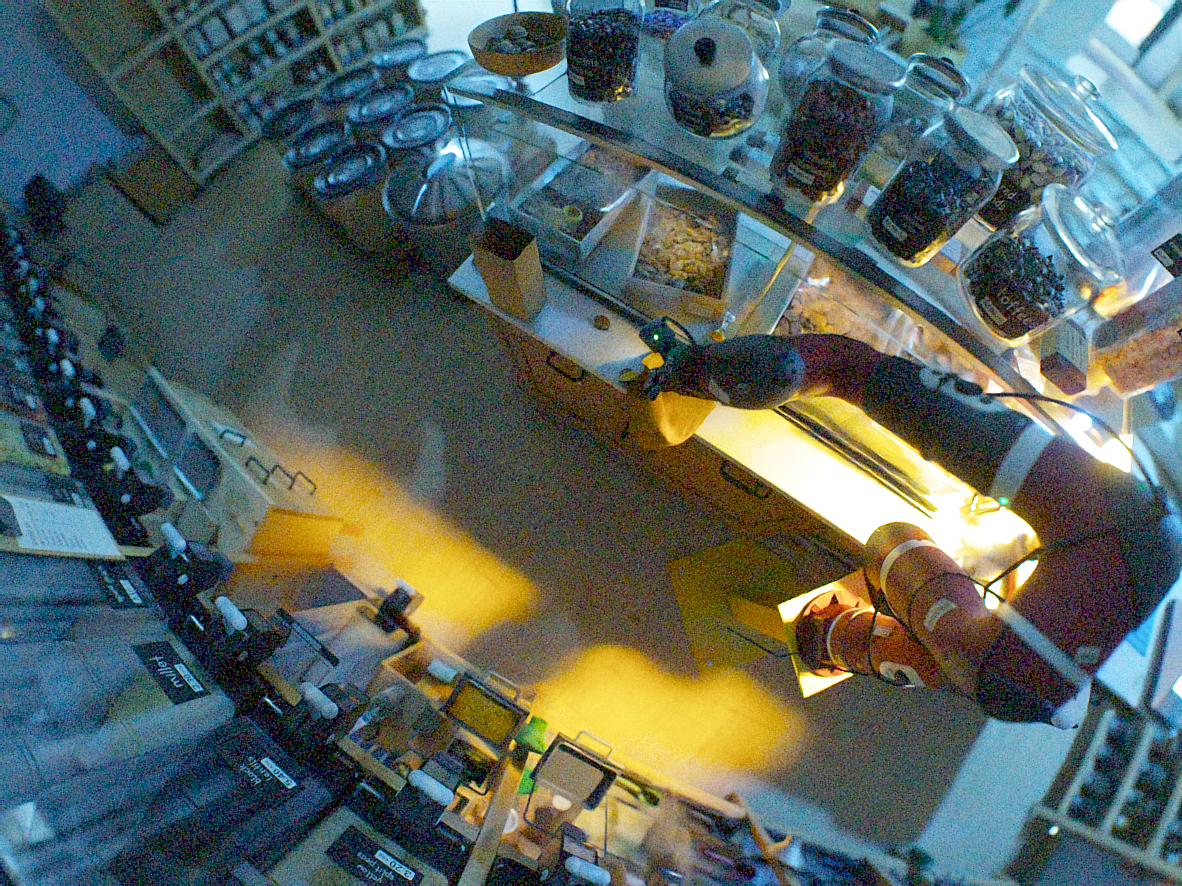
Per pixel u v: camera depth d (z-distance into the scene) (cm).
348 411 176.5
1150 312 34.7
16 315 76.4
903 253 45.8
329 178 150.2
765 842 97.3
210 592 93.7
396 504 164.8
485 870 50.0
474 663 146.9
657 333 65.9
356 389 179.7
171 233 215.7
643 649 149.6
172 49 158.9
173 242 212.8
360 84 174.0
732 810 115.6
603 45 45.7
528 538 161.9
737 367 47.8
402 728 96.4
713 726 140.0
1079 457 24.8
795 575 157.6
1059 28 126.3
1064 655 20.1
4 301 73.3
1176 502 144.0
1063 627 20.8
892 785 127.9
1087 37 117.3
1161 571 16.6
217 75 185.9
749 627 150.6
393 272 188.4
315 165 154.1
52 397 65.5
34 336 76.6
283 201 218.1
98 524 54.4
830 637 78.3
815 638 83.0
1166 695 56.9
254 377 181.5
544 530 162.9
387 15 246.3
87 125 145.4
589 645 149.9
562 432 174.7
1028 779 120.8
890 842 118.8
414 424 175.1
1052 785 117.5
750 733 138.7
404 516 163.4
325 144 158.5
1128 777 82.9
